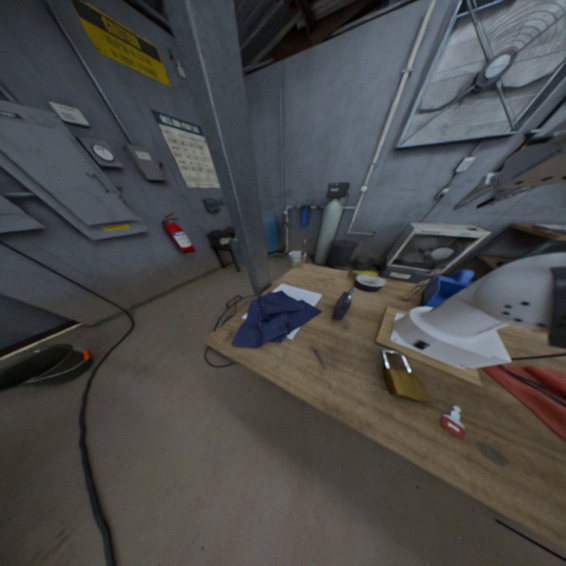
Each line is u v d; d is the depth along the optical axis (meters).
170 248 1.598
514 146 1.087
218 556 0.472
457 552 0.469
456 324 0.247
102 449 0.678
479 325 0.227
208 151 1.524
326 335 0.358
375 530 0.502
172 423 0.750
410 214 1.634
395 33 0.981
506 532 0.494
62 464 0.642
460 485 0.173
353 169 1.568
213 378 0.930
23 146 0.720
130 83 0.980
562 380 0.263
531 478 0.176
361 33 1.030
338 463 0.628
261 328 0.336
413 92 1.105
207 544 0.488
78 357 0.949
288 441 0.687
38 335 1.163
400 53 1.022
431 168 1.332
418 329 0.289
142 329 1.286
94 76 0.848
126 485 0.592
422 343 0.292
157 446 0.682
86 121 0.888
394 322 0.374
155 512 0.540
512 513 0.157
